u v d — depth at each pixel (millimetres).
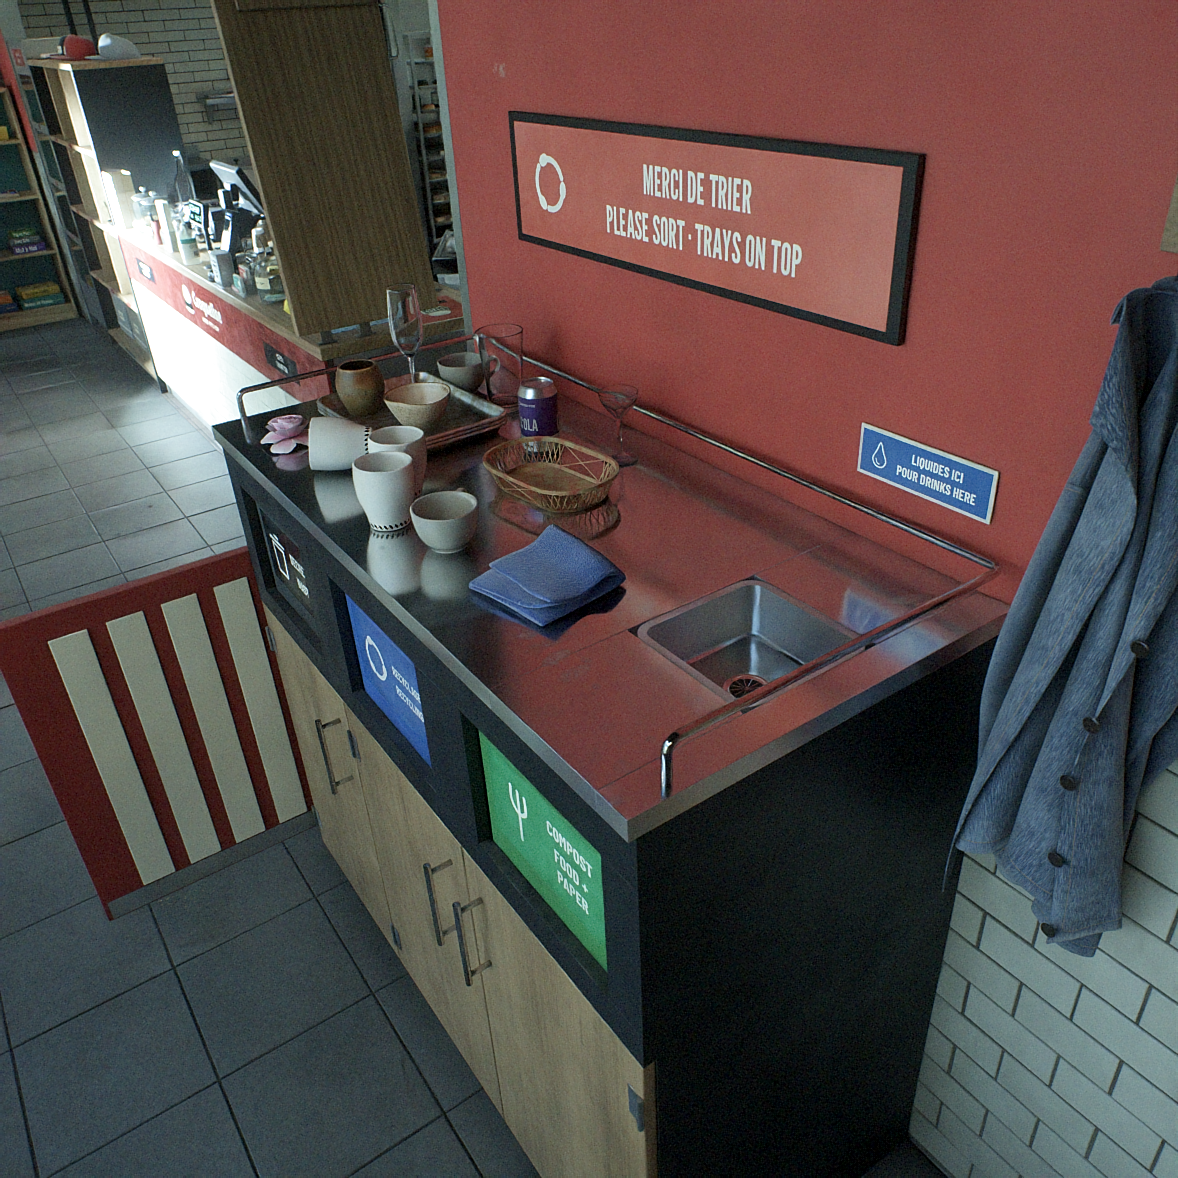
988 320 1117
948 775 1294
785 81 1241
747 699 985
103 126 4876
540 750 1051
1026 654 1037
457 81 1880
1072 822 1042
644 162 1491
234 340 3872
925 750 1228
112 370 5950
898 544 1341
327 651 1745
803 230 1278
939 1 1041
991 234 1079
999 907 1412
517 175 1790
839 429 1361
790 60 1224
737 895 1104
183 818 2204
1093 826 1042
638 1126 1196
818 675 1113
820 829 1153
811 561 1333
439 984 1884
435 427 1762
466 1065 1958
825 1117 1526
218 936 2260
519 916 1334
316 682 1902
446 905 1640
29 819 2620
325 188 2935
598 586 1287
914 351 1214
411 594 1306
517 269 1925
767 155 1286
